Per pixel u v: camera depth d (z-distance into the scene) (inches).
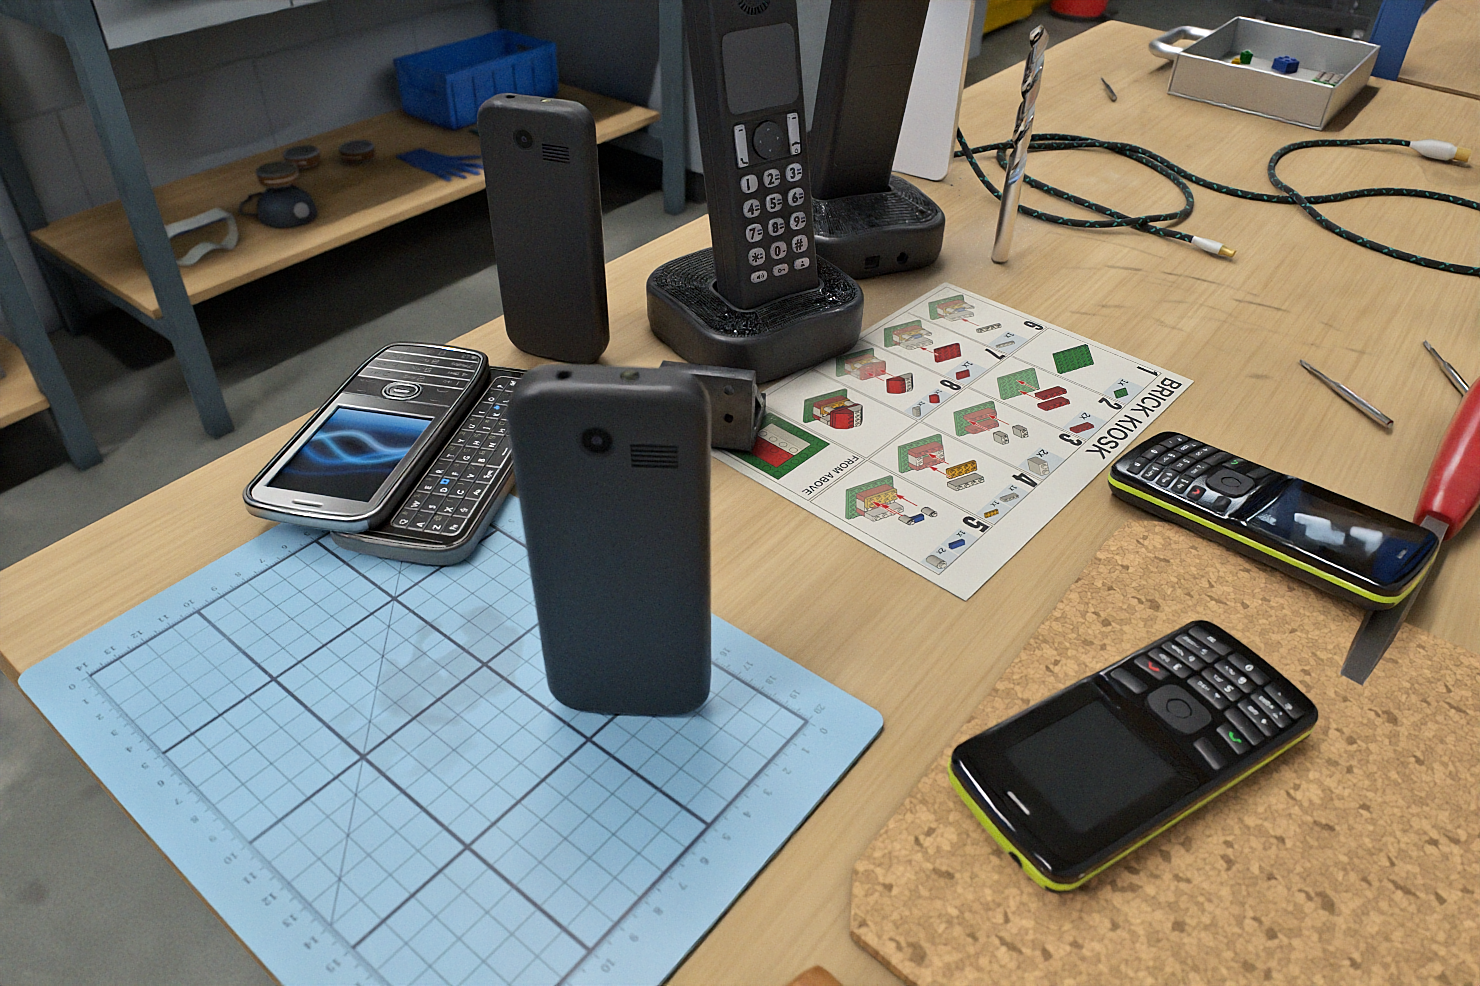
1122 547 15.81
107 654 13.77
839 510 16.62
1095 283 23.09
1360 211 26.81
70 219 82.51
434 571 15.20
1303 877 11.44
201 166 91.88
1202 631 13.62
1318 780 12.48
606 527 11.13
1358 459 18.06
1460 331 21.85
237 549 15.47
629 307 21.74
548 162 17.39
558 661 12.51
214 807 11.96
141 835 49.90
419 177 89.94
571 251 18.32
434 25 105.05
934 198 26.60
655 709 13.02
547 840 11.76
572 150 17.11
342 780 12.32
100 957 44.98
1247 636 14.38
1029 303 22.27
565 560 11.46
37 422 76.93
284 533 15.78
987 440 18.22
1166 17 179.47
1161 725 12.41
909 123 26.93
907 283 22.86
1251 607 14.84
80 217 82.82
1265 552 15.11
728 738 12.95
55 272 83.34
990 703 13.37
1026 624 14.75
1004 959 10.67
